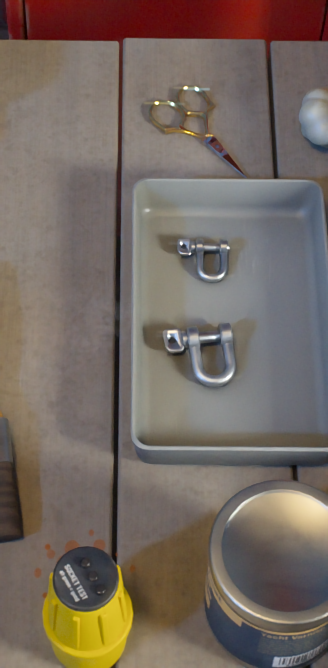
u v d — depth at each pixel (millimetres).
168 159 1093
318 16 1329
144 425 962
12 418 968
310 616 803
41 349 998
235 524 834
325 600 809
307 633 821
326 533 832
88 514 931
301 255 1042
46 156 1091
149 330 1005
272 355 996
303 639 828
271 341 1002
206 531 927
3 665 876
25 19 1353
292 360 994
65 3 1313
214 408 972
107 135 1104
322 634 836
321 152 1099
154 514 932
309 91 1086
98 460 952
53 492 939
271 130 1114
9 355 995
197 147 1100
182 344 986
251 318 1012
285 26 1340
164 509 934
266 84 1136
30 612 894
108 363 993
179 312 1013
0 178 1079
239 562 821
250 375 986
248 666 876
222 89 1132
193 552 919
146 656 881
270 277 1031
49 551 916
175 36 1351
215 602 844
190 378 984
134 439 922
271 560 822
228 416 969
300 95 1130
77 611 799
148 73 1140
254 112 1120
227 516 835
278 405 974
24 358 994
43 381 984
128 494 940
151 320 1009
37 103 1120
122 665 878
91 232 1053
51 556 915
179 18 1330
